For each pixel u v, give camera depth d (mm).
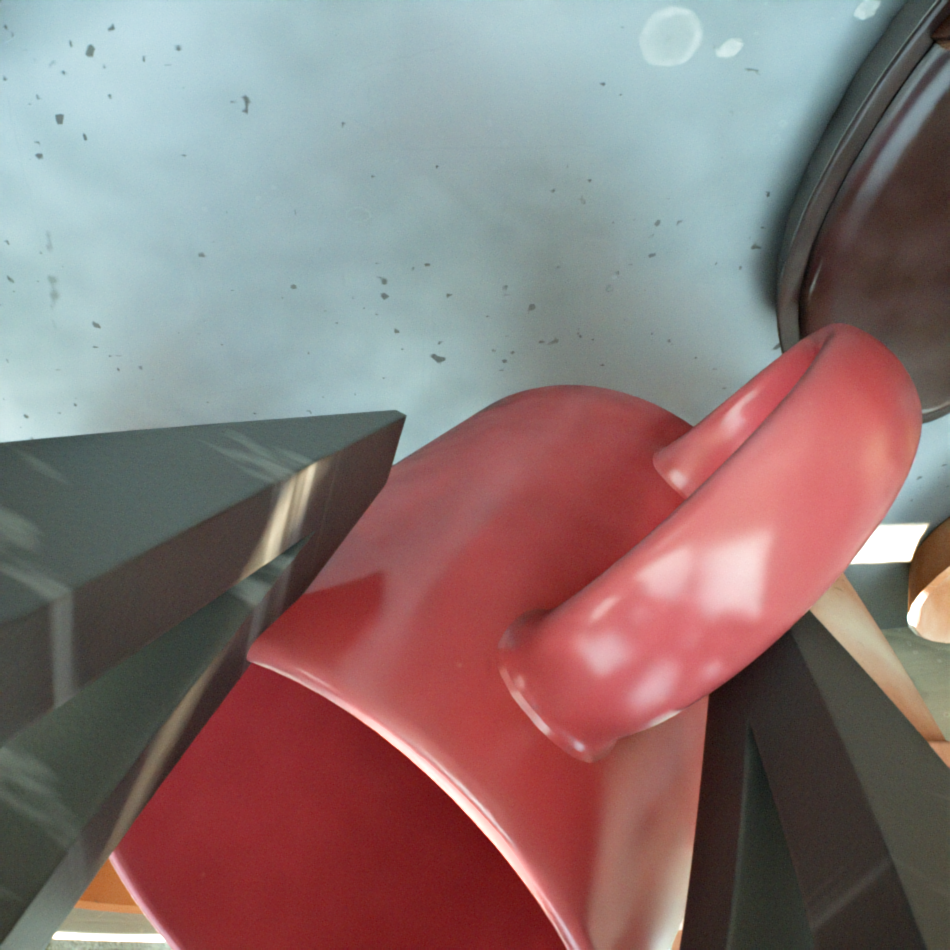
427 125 160
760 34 150
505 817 70
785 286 184
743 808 71
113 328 194
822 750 62
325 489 76
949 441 268
